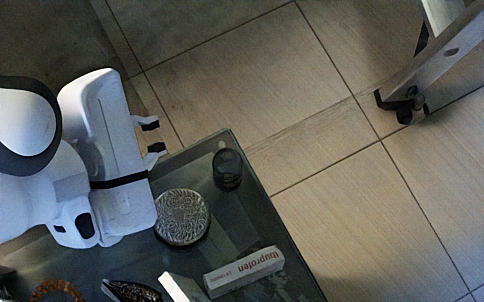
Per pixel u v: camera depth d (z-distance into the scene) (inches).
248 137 84.37
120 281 47.69
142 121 45.76
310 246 81.16
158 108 85.08
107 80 43.92
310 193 82.79
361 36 88.09
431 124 85.29
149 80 85.99
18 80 36.44
